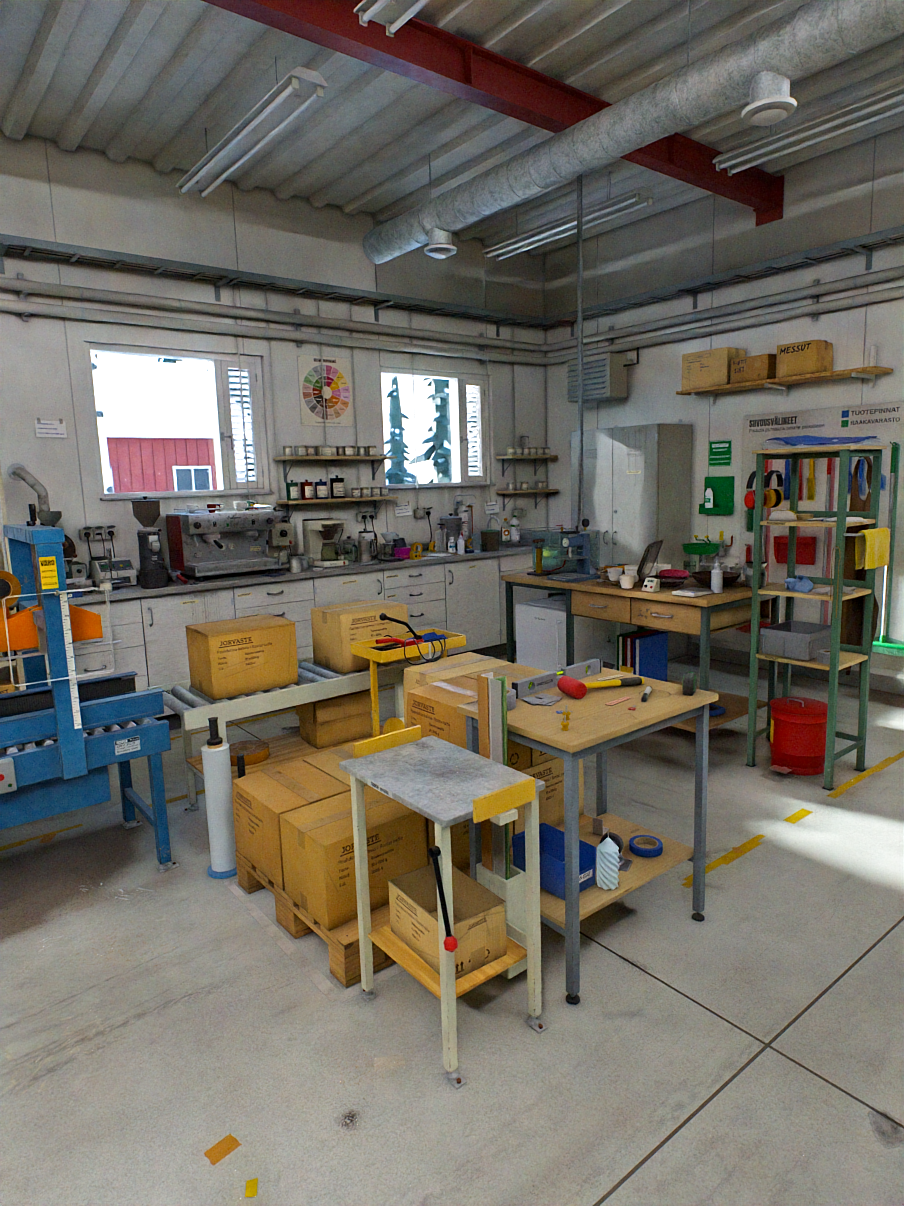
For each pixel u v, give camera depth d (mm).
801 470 5341
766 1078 1877
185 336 5051
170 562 5035
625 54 3650
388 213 5719
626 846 2582
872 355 4873
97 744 2774
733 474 5771
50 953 2472
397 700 3665
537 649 4679
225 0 2853
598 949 2408
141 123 4195
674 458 5889
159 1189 1628
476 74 3607
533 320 6702
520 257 6833
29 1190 1635
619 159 4970
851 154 4851
